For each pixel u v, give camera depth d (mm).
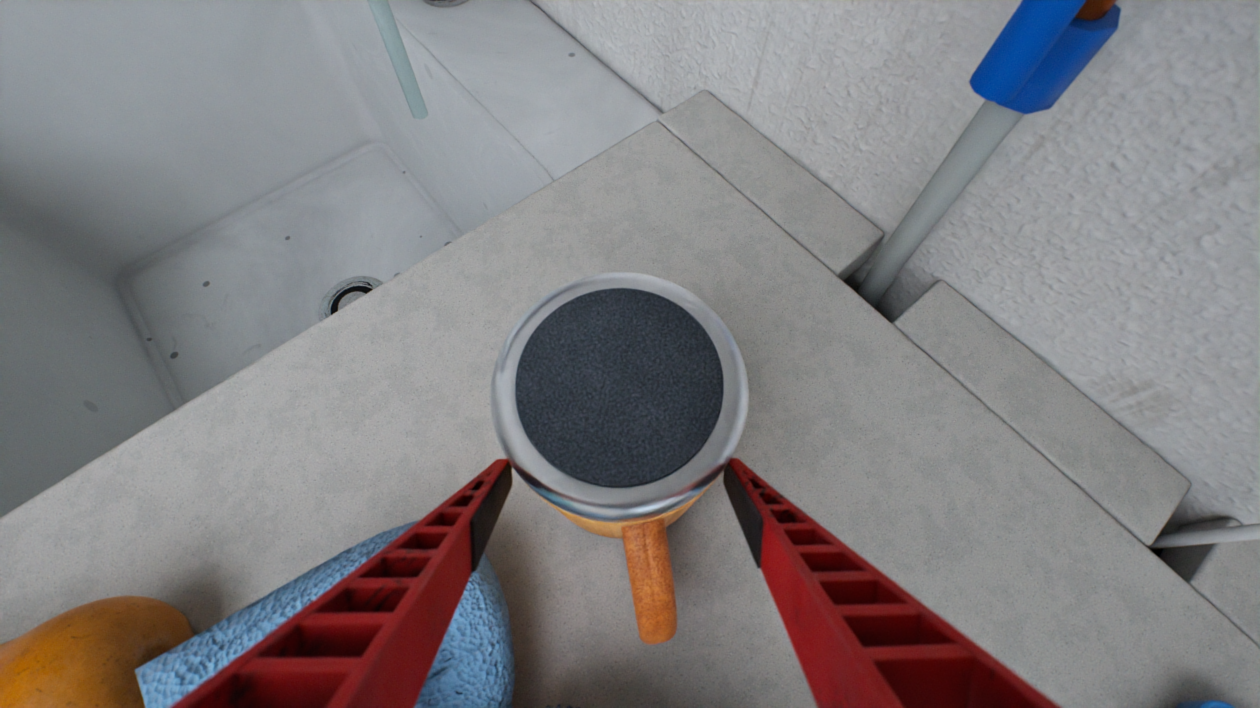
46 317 534
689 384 159
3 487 374
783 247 315
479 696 192
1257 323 202
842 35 269
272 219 753
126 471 252
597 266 307
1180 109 184
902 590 99
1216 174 187
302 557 238
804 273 308
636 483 147
